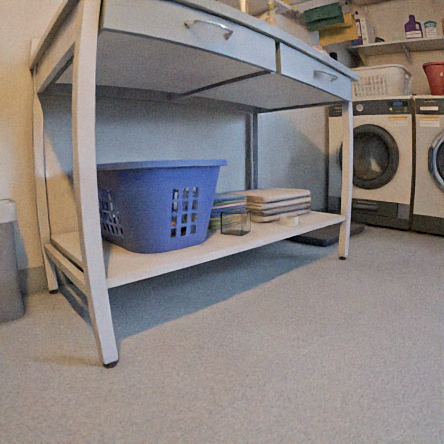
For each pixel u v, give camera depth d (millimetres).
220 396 577
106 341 642
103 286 624
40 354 680
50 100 1010
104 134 1190
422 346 673
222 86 1069
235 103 1570
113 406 532
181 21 628
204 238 940
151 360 700
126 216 795
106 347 643
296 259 1471
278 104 1455
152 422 497
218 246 895
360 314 892
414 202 1904
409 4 2099
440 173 1706
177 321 897
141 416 511
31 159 1004
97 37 571
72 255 820
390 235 1901
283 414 516
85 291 664
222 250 863
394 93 1950
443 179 1693
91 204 584
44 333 784
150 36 589
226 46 731
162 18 594
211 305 1004
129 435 459
